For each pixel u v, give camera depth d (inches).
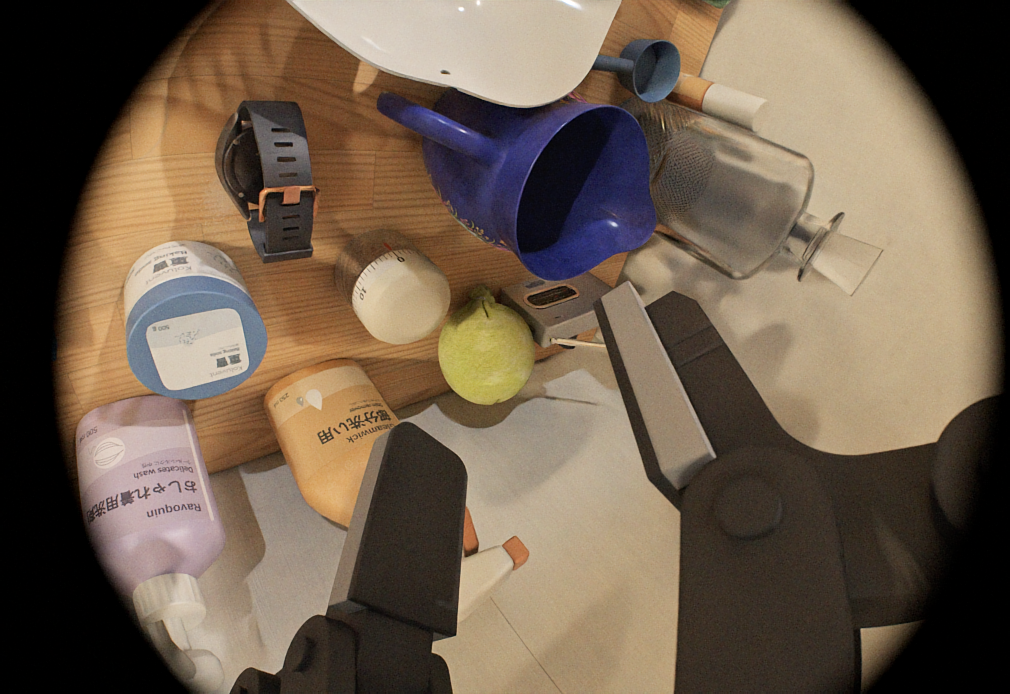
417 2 6.91
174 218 7.66
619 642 11.36
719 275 18.05
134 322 6.34
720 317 18.50
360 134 9.22
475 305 13.75
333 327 11.96
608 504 15.18
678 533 14.86
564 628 11.36
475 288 14.29
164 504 7.36
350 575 2.39
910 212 12.22
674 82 12.70
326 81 8.05
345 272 10.34
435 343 15.22
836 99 12.91
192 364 7.43
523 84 7.00
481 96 6.49
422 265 10.05
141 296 6.68
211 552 7.77
